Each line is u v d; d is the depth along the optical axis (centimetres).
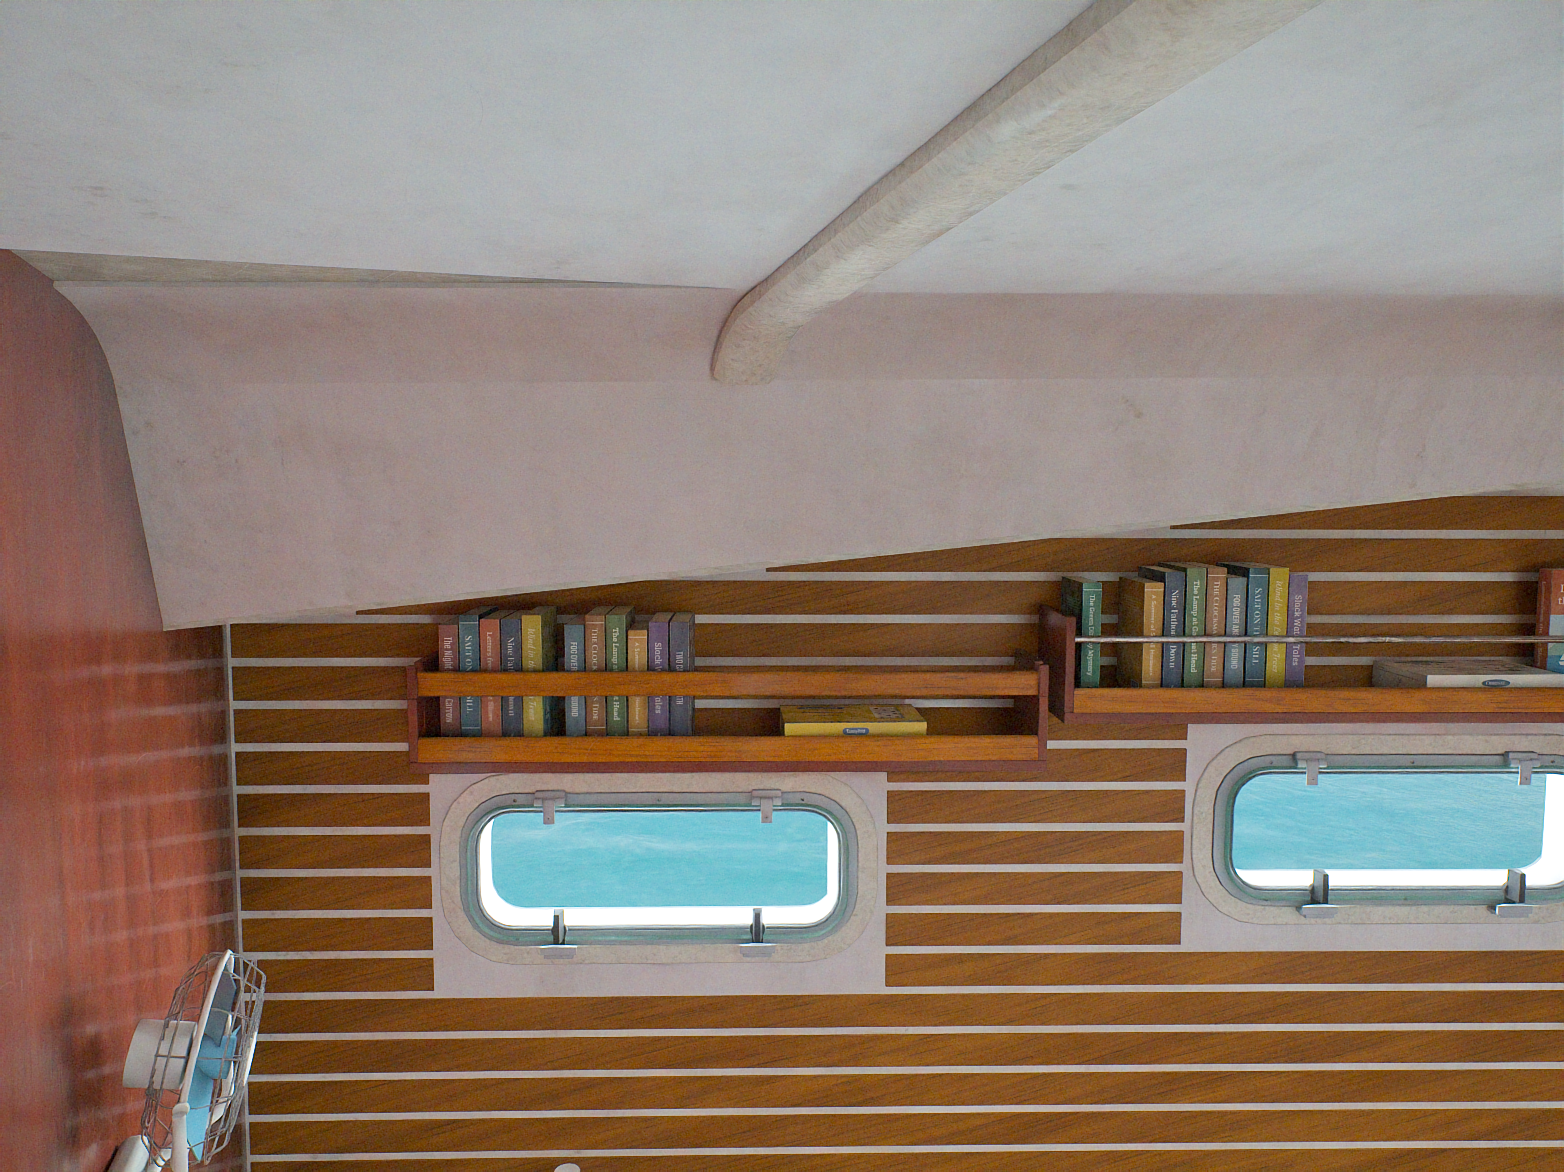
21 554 80.1
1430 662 153.5
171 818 120.3
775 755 140.5
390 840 154.5
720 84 50.1
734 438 111.2
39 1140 81.2
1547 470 120.3
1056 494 117.5
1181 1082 160.5
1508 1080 161.7
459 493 112.4
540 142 57.3
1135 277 88.2
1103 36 42.6
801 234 74.9
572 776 154.2
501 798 154.0
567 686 140.2
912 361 107.3
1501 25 45.1
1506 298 100.0
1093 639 141.0
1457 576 155.5
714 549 118.3
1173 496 118.7
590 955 156.5
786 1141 159.8
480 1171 159.0
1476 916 159.2
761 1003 157.9
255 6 42.4
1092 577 154.2
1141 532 153.8
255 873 154.9
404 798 154.1
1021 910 158.1
